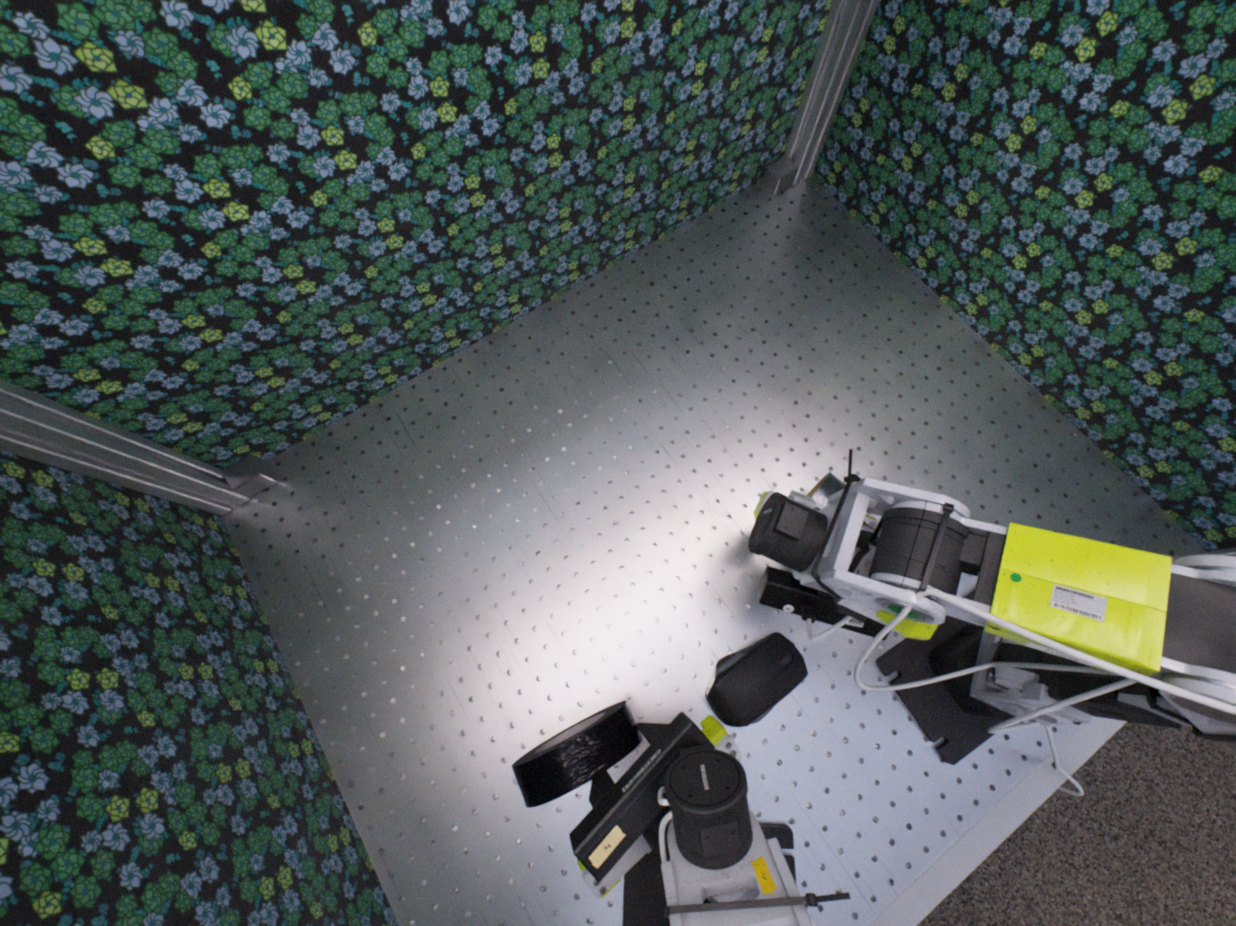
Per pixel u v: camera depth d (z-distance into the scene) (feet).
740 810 1.128
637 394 2.434
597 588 2.144
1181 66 1.493
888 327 2.546
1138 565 0.984
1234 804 4.267
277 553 2.199
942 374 2.459
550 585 2.149
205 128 1.261
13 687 1.147
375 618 2.110
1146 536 2.201
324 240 1.664
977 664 1.826
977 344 2.512
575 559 2.183
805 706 1.994
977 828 1.869
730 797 1.118
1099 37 1.603
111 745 1.264
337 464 2.328
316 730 1.976
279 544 2.211
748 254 2.695
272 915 1.383
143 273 1.435
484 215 1.952
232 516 2.253
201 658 1.682
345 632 2.092
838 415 2.393
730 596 2.130
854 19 2.076
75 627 1.358
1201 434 1.959
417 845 1.853
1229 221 1.584
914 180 2.371
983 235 2.243
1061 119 1.794
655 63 1.856
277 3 1.158
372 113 1.449
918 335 2.530
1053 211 1.968
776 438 2.357
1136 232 1.790
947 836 1.853
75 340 1.471
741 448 2.342
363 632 2.092
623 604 2.122
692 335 2.537
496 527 2.230
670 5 1.712
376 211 1.688
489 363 2.493
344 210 1.624
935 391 2.430
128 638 1.482
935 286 2.585
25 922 0.943
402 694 2.016
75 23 1.014
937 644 2.036
